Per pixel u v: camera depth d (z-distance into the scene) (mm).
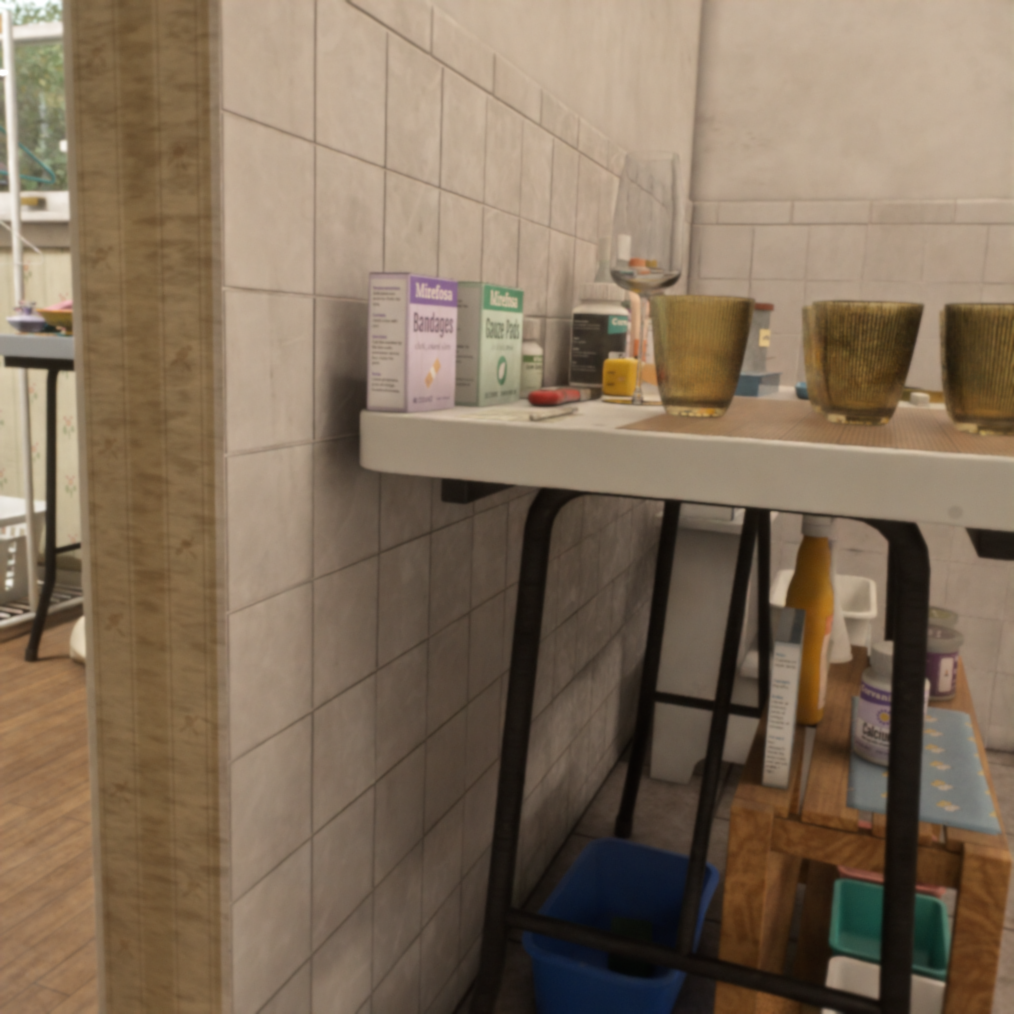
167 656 704
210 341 652
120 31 641
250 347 674
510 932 1341
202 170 634
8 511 2730
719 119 2040
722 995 900
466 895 1181
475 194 1005
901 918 789
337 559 814
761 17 1983
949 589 2008
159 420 676
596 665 1674
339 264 772
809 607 1033
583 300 1185
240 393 668
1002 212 1875
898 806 777
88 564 723
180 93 632
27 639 2477
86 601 729
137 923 754
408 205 870
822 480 637
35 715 2007
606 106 1445
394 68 824
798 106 1983
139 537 697
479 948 1245
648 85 1663
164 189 647
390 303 743
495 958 931
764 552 1214
